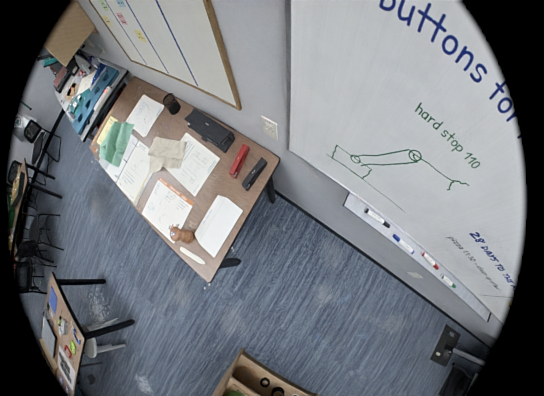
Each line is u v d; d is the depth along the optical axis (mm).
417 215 576
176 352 1517
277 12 334
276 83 554
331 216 1290
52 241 1904
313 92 476
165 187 1042
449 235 503
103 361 1504
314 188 1081
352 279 1542
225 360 1481
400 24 200
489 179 247
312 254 1617
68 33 616
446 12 129
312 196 1210
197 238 969
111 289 1687
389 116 372
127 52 908
